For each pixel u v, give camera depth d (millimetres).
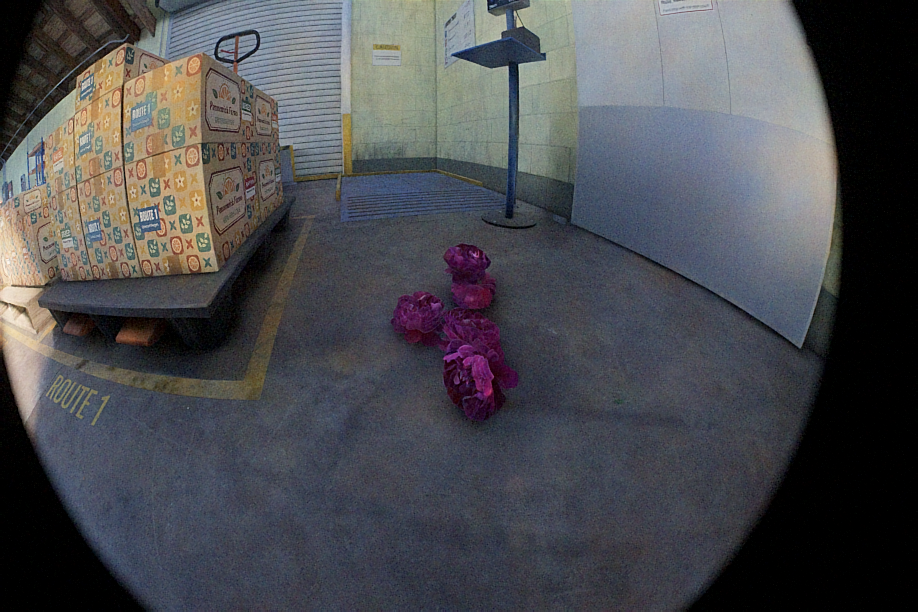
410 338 592
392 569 172
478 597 132
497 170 2359
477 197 2013
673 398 303
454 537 211
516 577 146
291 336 580
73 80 1317
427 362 523
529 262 966
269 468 276
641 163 896
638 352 452
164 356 418
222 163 600
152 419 260
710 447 165
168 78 393
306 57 2982
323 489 265
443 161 3652
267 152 1050
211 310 428
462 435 360
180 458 226
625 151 977
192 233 510
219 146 575
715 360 322
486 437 352
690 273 672
